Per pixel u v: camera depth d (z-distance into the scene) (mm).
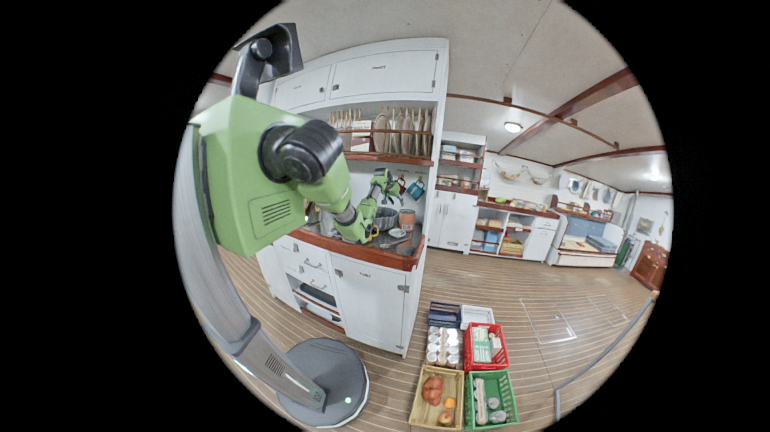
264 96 688
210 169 114
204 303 84
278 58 177
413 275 590
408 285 609
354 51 593
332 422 235
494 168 2513
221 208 134
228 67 326
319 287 688
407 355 845
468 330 967
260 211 192
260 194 190
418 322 1151
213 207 131
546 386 493
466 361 774
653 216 1232
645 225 1392
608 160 1233
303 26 339
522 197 2546
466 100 1170
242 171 145
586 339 743
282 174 208
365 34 501
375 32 494
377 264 599
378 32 496
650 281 930
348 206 360
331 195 267
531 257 2228
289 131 198
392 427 352
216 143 105
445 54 550
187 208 77
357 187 1052
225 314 119
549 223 2038
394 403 500
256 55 128
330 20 357
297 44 180
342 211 332
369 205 560
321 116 870
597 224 2264
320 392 318
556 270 1999
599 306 1079
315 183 238
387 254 580
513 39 424
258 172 179
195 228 91
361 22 412
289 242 688
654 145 425
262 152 175
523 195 2533
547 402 376
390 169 980
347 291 692
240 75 123
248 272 1104
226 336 105
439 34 504
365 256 599
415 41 545
